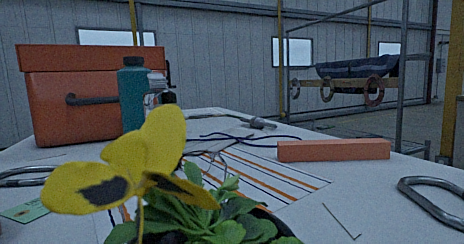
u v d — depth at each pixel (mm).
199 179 128
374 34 6482
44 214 278
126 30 3874
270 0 4977
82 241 229
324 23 5678
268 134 635
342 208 267
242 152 485
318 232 228
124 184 76
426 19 7442
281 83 5198
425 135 3958
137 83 489
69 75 580
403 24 1660
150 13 4014
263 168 394
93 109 609
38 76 556
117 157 79
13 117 3389
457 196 282
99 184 76
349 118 5800
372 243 210
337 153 414
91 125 611
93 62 597
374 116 5931
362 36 6288
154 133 85
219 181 350
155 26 4070
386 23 6526
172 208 103
